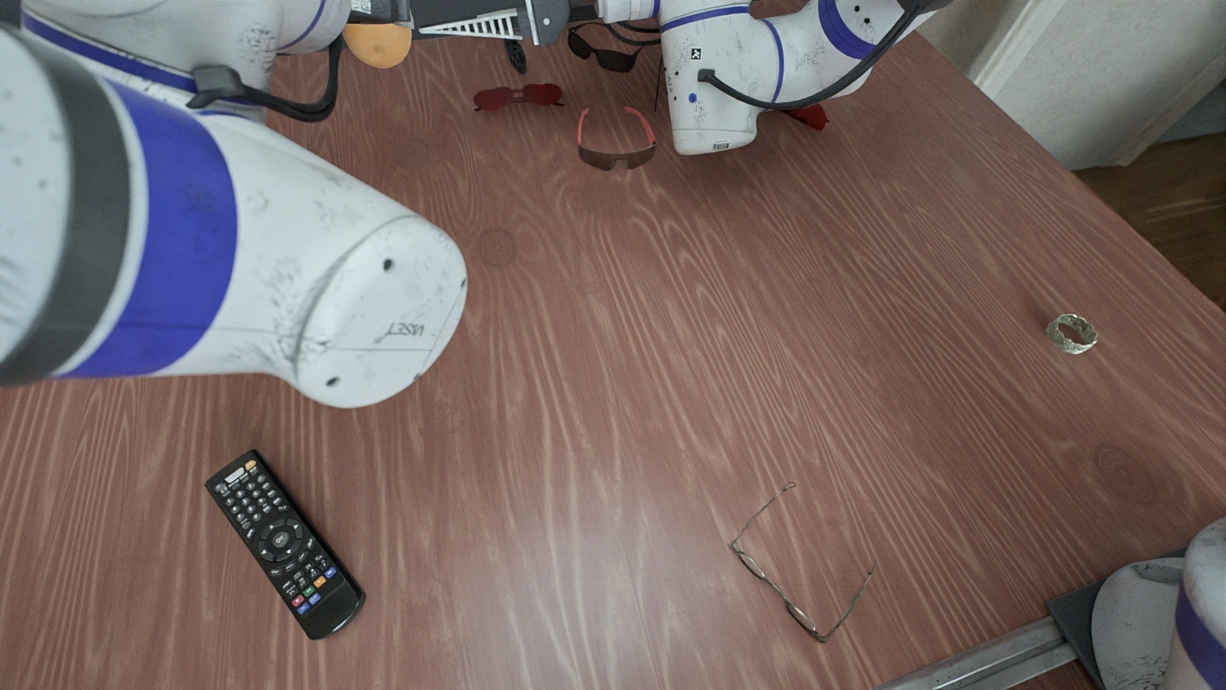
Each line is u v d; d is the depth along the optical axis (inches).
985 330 26.48
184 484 20.77
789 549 20.51
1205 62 73.14
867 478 22.16
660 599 19.38
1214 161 91.30
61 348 5.52
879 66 38.60
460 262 10.30
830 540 20.76
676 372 24.41
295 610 17.98
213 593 18.83
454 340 24.77
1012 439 23.40
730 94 20.83
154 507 20.26
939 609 19.63
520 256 27.63
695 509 21.16
